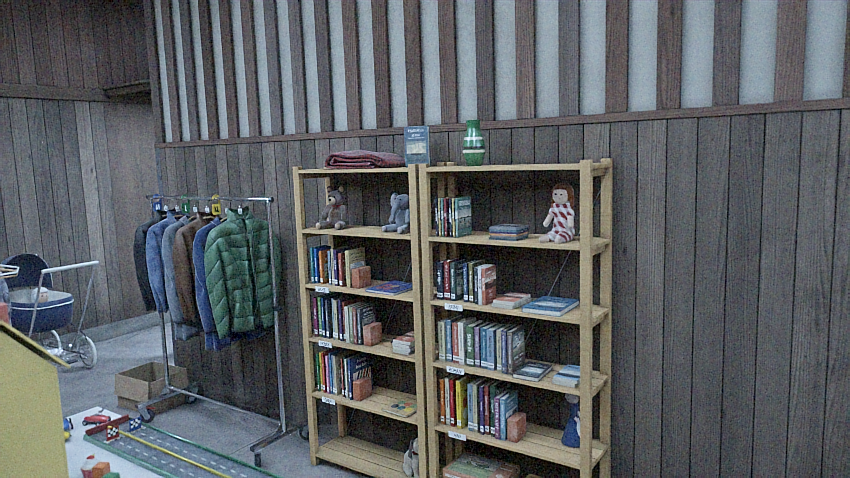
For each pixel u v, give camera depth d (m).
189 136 4.556
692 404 2.698
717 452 2.663
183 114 4.563
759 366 2.524
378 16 3.400
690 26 2.543
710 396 2.650
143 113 6.763
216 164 4.367
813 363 2.414
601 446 2.872
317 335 3.610
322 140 3.752
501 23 3.021
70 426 2.593
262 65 4.018
